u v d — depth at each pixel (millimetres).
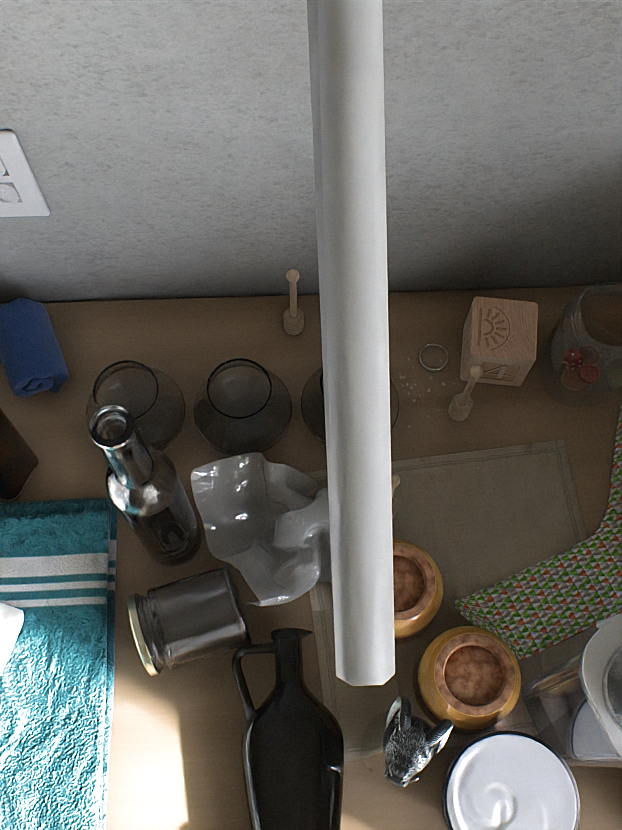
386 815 830
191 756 845
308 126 751
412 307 1000
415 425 955
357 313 136
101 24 643
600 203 870
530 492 931
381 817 829
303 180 819
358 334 137
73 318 992
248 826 826
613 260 970
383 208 137
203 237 898
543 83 715
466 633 816
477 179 827
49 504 905
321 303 166
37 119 731
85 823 804
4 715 836
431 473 936
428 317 996
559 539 915
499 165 809
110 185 815
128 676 868
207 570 902
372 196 134
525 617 884
